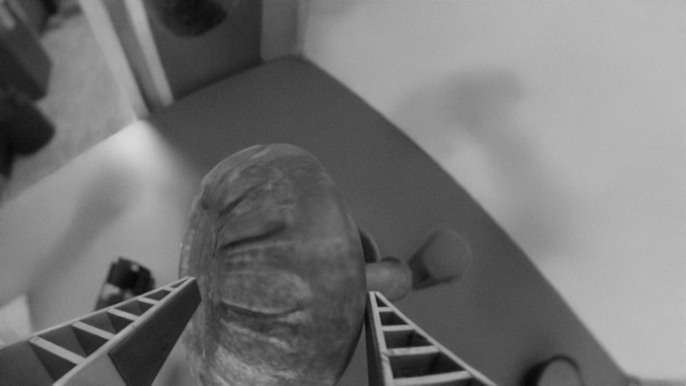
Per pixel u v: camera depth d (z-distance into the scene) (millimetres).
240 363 73
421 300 476
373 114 740
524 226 535
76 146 1500
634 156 272
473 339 439
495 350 428
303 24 755
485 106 480
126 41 530
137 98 662
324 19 690
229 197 94
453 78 504
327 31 712
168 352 70
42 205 423
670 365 292
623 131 273
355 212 561
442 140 624
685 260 241
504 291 504
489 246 563
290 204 90
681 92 184
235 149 603
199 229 132
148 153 559
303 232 84
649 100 223
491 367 407
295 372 72
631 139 267
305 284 76
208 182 119
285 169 103
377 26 573
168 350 70
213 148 596
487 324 459
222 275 80
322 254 81
